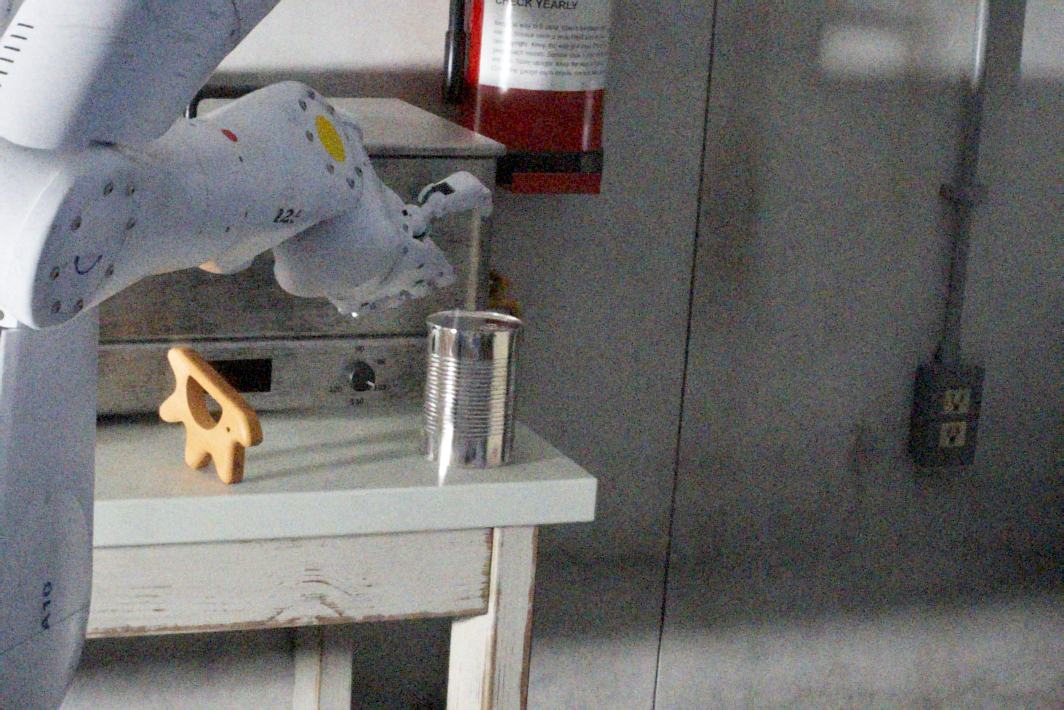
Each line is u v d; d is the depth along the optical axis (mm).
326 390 1839
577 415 2394
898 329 2517
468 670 1829
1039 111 2514
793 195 2423
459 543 1755
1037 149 2526
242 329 1799
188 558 1674
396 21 2208
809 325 2472
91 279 985
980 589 2655
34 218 928
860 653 2613
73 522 1225
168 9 961
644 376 2412
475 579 1768
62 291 961
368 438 1801
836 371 2500
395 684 2396
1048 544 2677
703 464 2467
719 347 2437
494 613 1776
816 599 2569
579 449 2405
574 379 2382
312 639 2261
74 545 1230
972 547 2635
